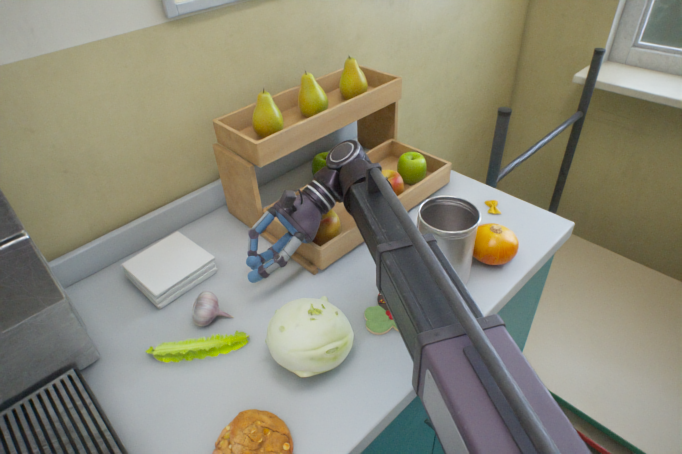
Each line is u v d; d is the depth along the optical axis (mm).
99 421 620
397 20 1221
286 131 850
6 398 645
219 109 964
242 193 928
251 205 923
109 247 899
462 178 1087
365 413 643
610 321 1450
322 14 1042
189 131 937
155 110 868
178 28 831
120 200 896
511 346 456
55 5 689
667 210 1647
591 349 1374
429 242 597
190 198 983
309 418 642
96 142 817
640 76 1491
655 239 1726
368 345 732
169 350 725
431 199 790
